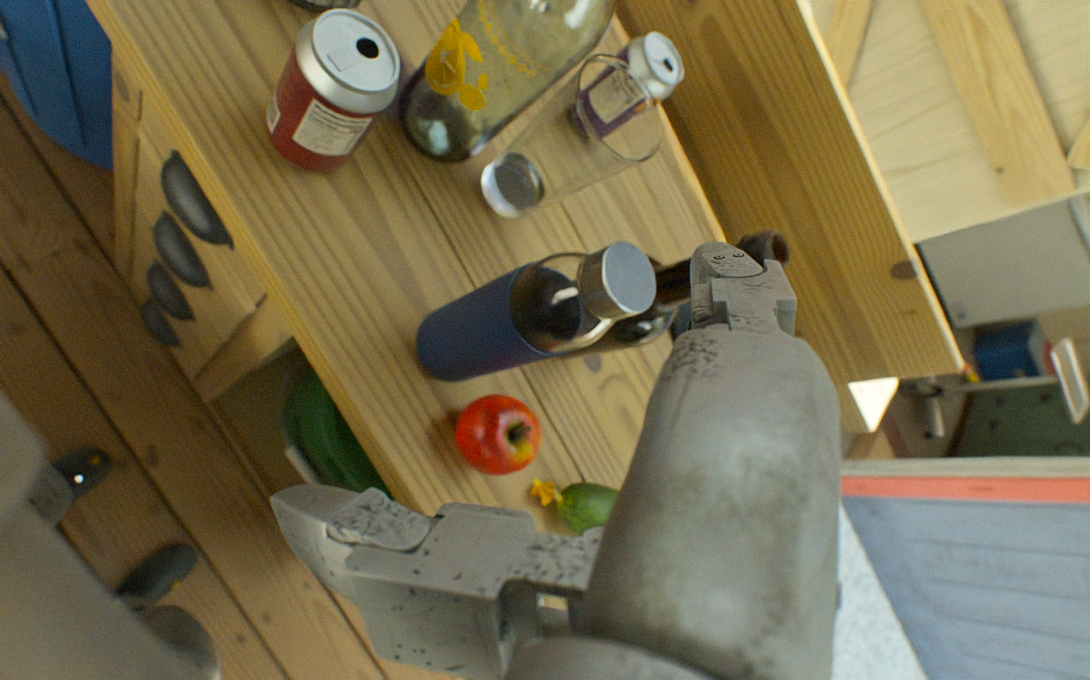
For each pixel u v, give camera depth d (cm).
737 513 9.0
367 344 44.0
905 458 302.3
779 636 8.0
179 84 39.7
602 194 64.1
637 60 54.3
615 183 65.8
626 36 73.3
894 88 160.1
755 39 66.0
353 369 42.9
